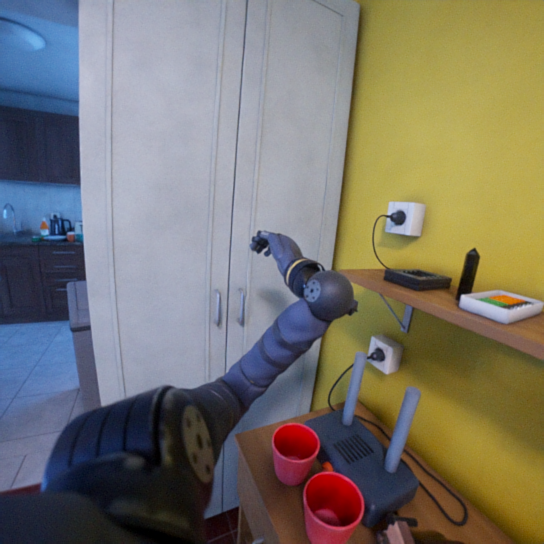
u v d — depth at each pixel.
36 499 0.091
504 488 0.468
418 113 0.630
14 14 1.343
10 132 2.270
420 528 0.462
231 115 0.677
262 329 0.885
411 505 0.507
